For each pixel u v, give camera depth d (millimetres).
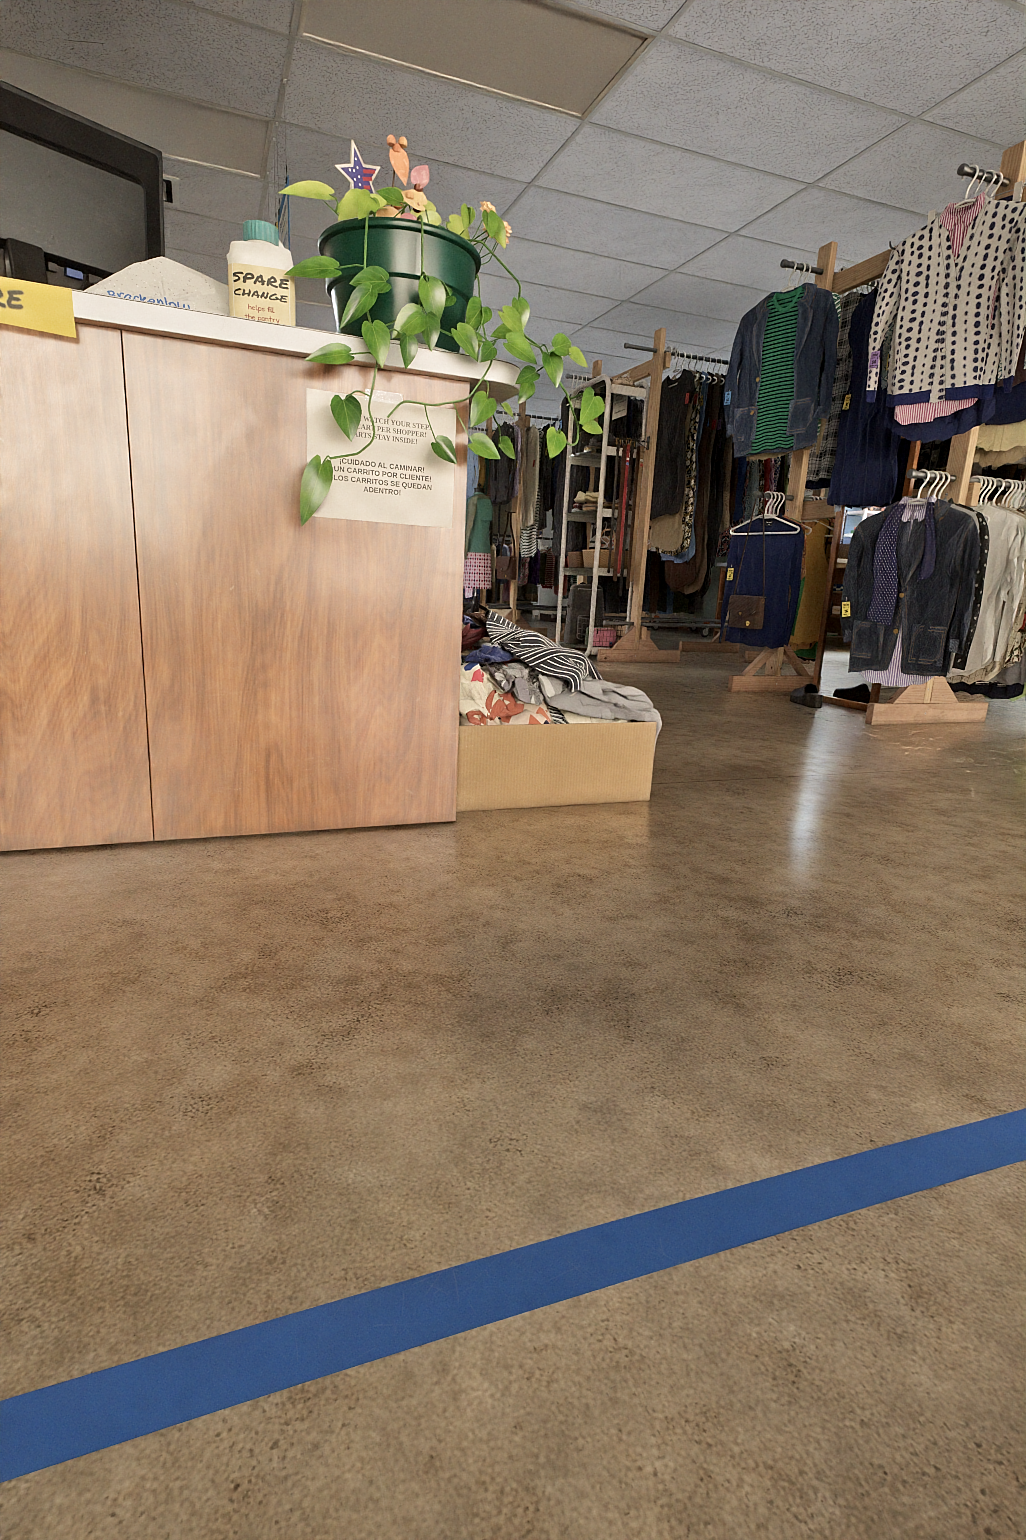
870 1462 493
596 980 1064
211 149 3849
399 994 1004
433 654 1613
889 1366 554
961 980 1119
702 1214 675
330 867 1427
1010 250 2877
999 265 2896
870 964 1152
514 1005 992
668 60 3037
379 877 1390
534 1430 500
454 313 1572
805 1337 571
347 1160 718
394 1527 447
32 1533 439
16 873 1334
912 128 3406
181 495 1385
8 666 1352
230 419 1385
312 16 2908
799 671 4348
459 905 1287
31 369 1271
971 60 2979
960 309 3006
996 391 2989
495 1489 468
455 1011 971
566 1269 615
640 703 1978
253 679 1499
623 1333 566
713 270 4951
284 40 3037
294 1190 681
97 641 1391
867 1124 803
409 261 1478
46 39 3122
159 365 1330
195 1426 494
